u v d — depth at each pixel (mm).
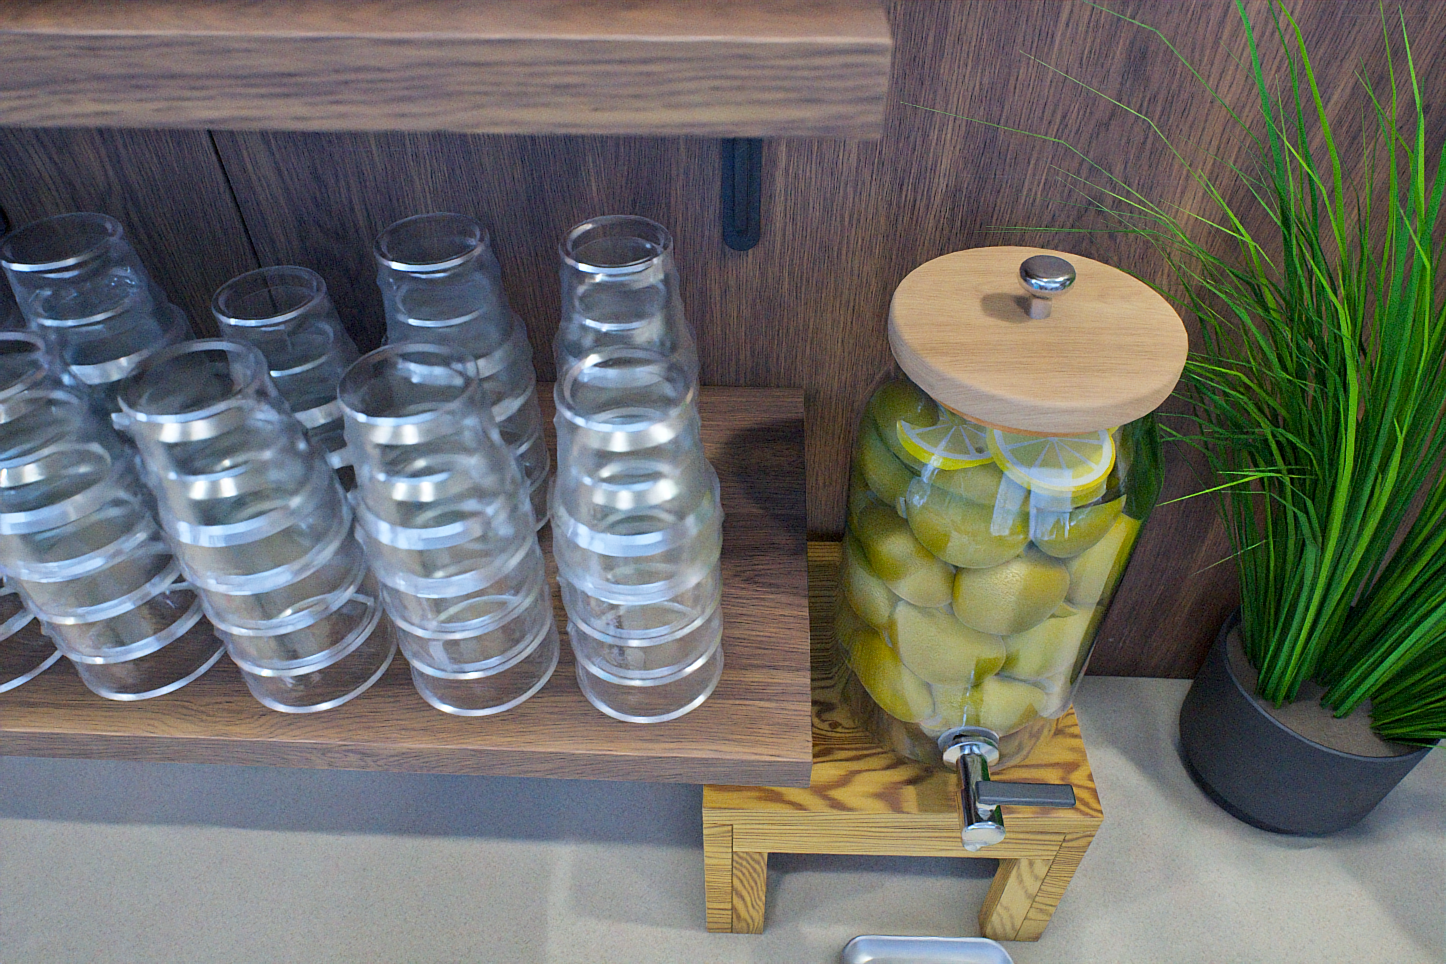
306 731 446
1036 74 497
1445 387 503
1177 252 562
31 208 576
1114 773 770
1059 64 493
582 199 556
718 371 636
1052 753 584
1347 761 630
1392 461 493
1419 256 441
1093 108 507
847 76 227
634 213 561
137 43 229
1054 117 511
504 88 232
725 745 440
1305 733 661
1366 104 500
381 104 237
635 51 225
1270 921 683
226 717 452
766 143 528
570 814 746
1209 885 703
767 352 623
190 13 236
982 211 550
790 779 445
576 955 668
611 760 440
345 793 760
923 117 515
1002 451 441
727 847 590
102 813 748
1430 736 630
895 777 573
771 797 563
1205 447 619
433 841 730
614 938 676
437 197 559
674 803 752
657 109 234
